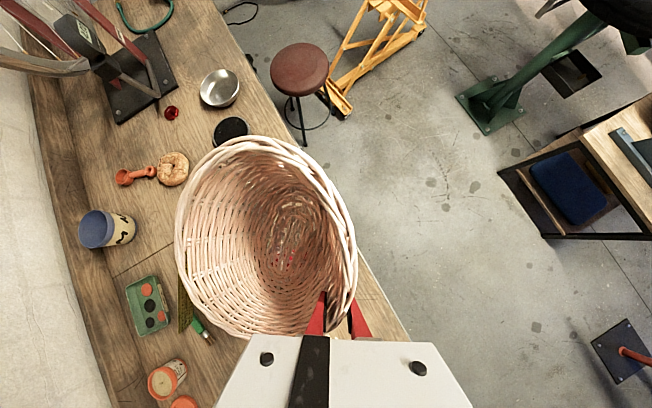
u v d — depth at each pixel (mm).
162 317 432
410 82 1419
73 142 536
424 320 1191
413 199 1301
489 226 1231
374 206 1318
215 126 476
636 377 1025
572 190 1048
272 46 1577
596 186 1066
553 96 1306
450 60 1415
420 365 75
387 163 1350
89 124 539
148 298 445
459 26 1450
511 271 1181
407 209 1295
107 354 379
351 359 81
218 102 497
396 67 1446
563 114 1282
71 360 340
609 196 1051
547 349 1098
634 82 1264
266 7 1646
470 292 1188
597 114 1259
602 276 1122
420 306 1205
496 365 1115
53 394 298
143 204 484
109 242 415
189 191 134
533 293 1150
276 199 196
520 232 1207
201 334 409
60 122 526
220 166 133
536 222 1205
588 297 1114
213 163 119
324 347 87
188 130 501
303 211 198
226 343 418
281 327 222
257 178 159
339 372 75
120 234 431
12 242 343
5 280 312
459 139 1327
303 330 198
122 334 423
